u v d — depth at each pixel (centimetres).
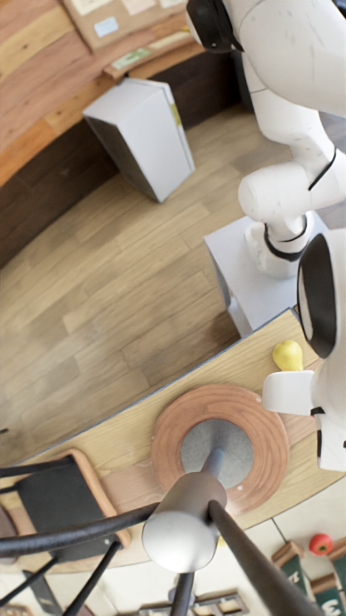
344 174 37.5
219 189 196.1
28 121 149.6
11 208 204.6
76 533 17.2
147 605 47.3
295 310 59.4
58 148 182.3
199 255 186.3
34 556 60.7
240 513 47.5
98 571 40.0
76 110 161.8
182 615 14.6
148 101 131.1
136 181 203.9
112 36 120.5
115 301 197.9
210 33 21.7
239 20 14.6
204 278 180.7
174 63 158.5
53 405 192.1
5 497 69.9
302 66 13.6
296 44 12.3
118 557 54.4
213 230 188.1
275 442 49.9
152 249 199.8
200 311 175.5
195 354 169.1
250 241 78.5
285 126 33.5
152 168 174.6
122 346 186.5
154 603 47.1
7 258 248.9
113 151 178.2
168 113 147.0
